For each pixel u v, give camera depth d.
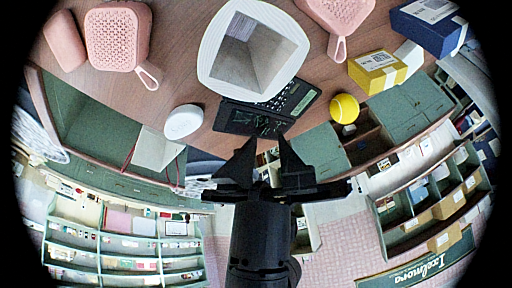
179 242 1.437
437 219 0.422
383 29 0.116
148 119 0.222
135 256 0.910
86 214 0.688
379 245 0.799
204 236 1.998
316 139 1.379
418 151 0.842
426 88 0.667
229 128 0.282
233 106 0.233
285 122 0.292
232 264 0.091
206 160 0.675
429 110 0.632
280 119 0.281
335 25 0.103
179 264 1.374
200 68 0.067
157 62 0.141
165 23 0.102
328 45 0.147
